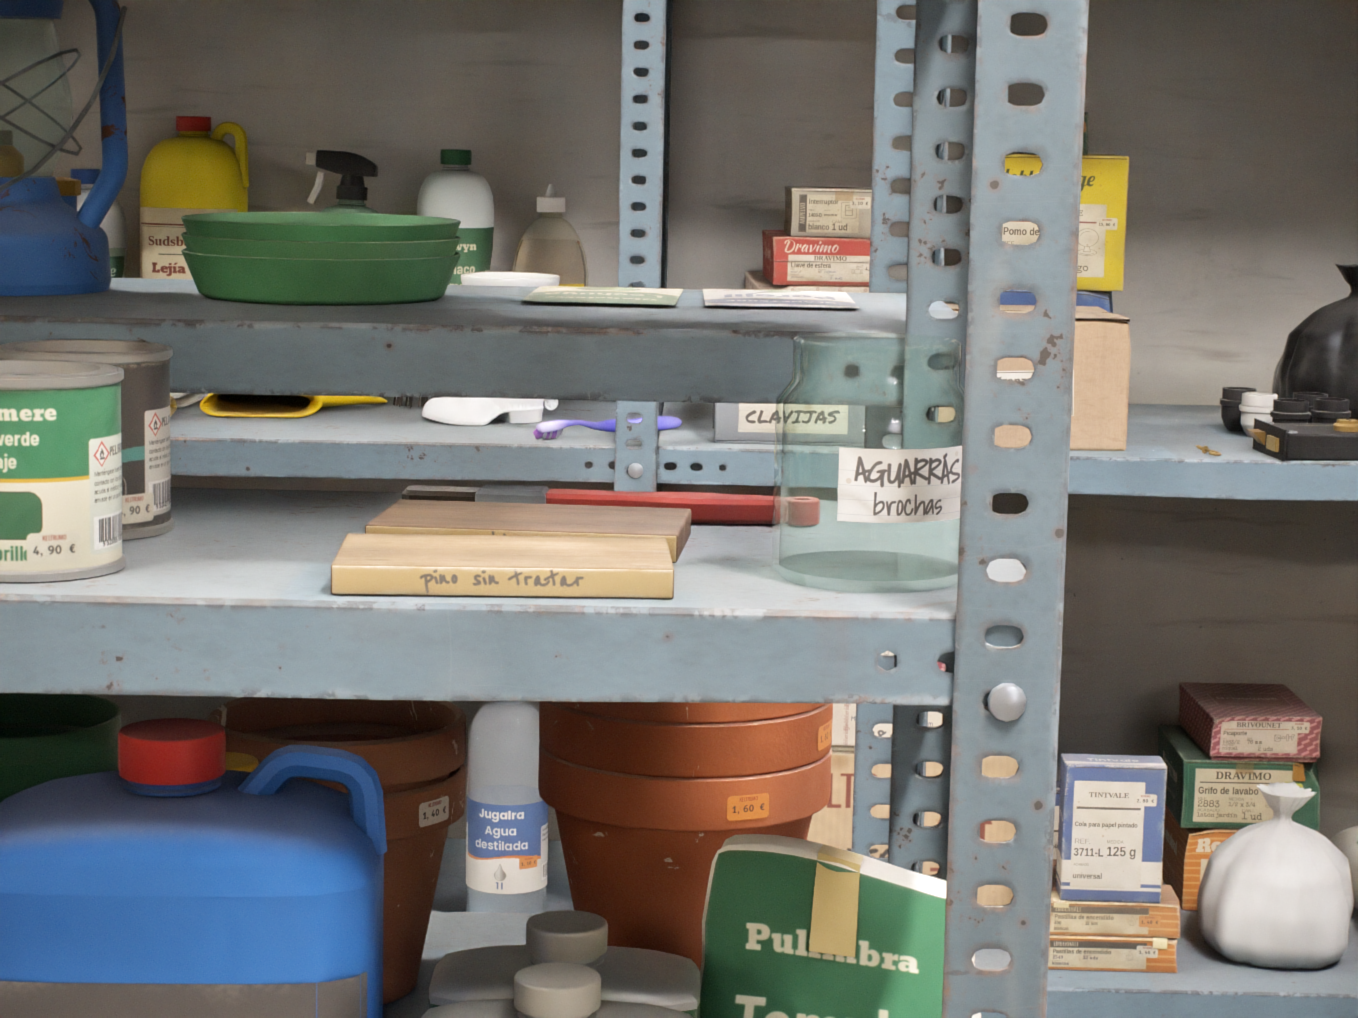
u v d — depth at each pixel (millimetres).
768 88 3034
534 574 1023
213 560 1096
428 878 1464
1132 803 2678
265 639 1013
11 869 1055
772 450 2572
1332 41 3019
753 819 1407
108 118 1447
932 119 1273
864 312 1426
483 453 2574
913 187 1277
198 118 2957
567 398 1300
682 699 1014
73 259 1437
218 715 1470
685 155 3045
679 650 1012
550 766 1440
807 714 1424
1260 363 3072
